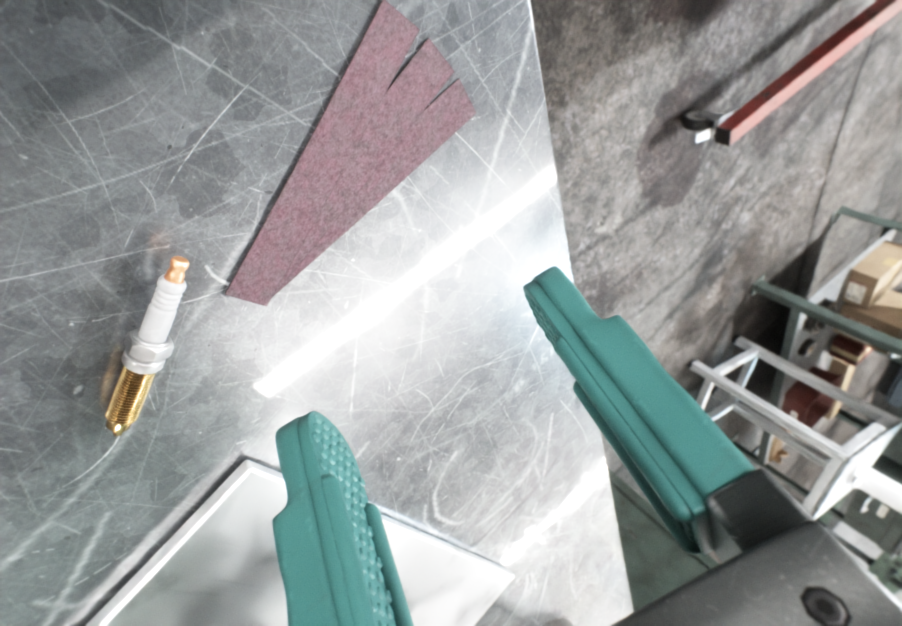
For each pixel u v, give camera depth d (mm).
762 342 3443
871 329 2604
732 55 1865
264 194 225
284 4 198
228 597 314
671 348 2720
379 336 299
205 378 250
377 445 343
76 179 187
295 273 249
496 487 459
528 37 264
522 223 323
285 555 133
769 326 3375
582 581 706
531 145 298
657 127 1817
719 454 111
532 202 320
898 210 3605
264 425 282
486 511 469
